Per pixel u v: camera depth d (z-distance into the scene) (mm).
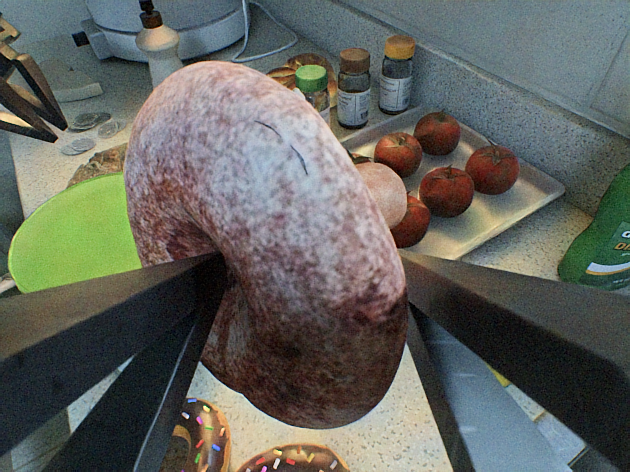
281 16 958
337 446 348
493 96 558
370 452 343
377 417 362
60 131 697
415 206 463
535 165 548
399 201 146
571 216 514
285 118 76
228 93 82
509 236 496
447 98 630
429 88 653
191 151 85
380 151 546
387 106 672
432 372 80
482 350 59
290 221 76
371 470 334
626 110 442
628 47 416
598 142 465
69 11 977
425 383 84
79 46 862
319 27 843
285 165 75
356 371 85
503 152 519
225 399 379
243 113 79
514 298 56
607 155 463
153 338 69
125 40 813
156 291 70
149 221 116
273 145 76
